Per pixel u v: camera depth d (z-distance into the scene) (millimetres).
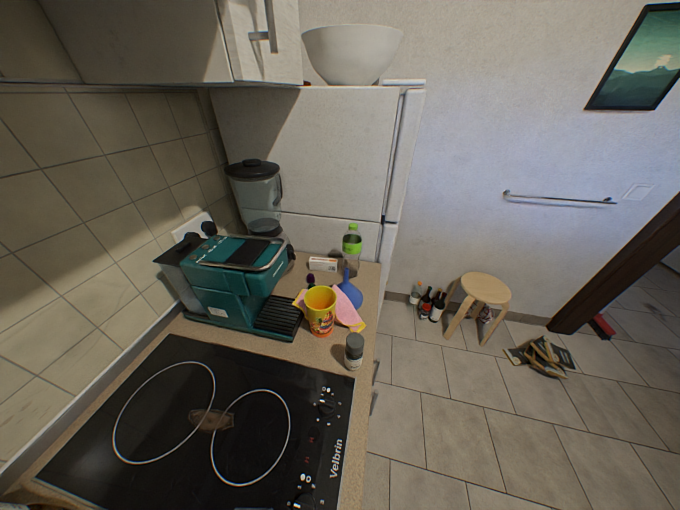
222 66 325
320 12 928
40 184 354
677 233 1061
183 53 326
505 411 1210
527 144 1035
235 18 297
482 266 1478
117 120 442
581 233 1214
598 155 1000
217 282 470
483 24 846
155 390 471
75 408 435
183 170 602
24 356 363
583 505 935
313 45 549
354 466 379
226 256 479
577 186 1088
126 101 452
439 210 1318
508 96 951
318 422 426
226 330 595
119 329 499
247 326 559
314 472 370
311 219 790
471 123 1035
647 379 1344
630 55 805
